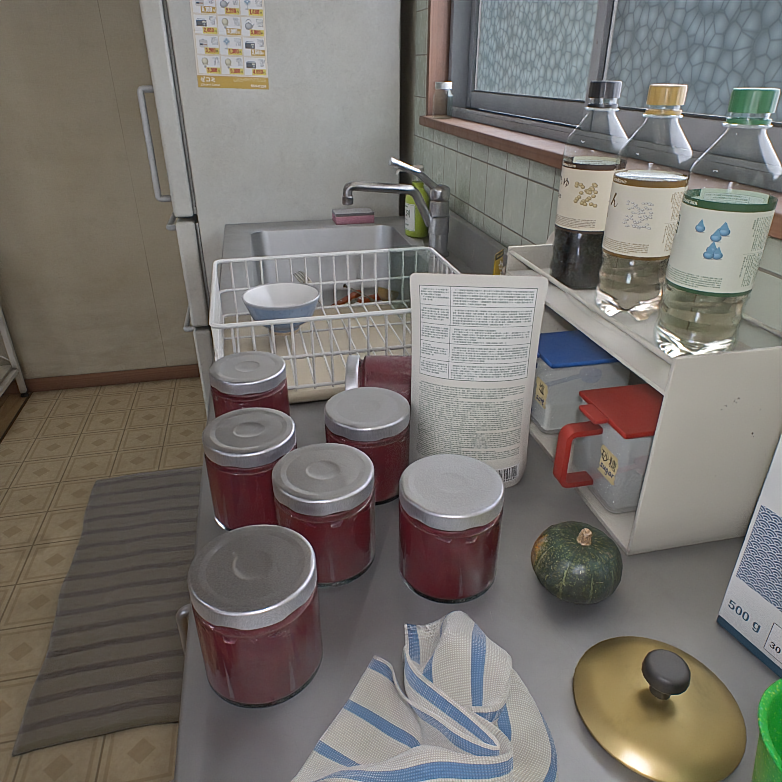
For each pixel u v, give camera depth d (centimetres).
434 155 158.1
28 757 119.6
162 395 251.3
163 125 162.9
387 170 180.6
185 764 38.9
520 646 46.8
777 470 41.4
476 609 50.0
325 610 49.9
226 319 103.4
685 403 48.3
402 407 60.7
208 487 64.5
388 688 42.7
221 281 126.5
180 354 260.5
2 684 133.7
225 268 134.6
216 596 39.1
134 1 201.8
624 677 42.3
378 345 96.4
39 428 228.4
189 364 263.4
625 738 38.9
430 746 34.4
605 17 89.5
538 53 120.4
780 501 41.6
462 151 137.2
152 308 249.1
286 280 173.2
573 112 107.6
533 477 66.1
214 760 39.1
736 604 46.6
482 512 46.5
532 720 38.4
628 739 38.8
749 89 43.2
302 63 163.2
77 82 208.6
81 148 217.8
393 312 77.9
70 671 135.5
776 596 43.3
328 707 42.4
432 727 36.3
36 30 199.8
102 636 144.1
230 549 42.9
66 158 218.3
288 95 166.0
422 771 33.2
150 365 259.9
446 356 58.5
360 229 171.8
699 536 56.1
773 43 63.5
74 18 200.5
